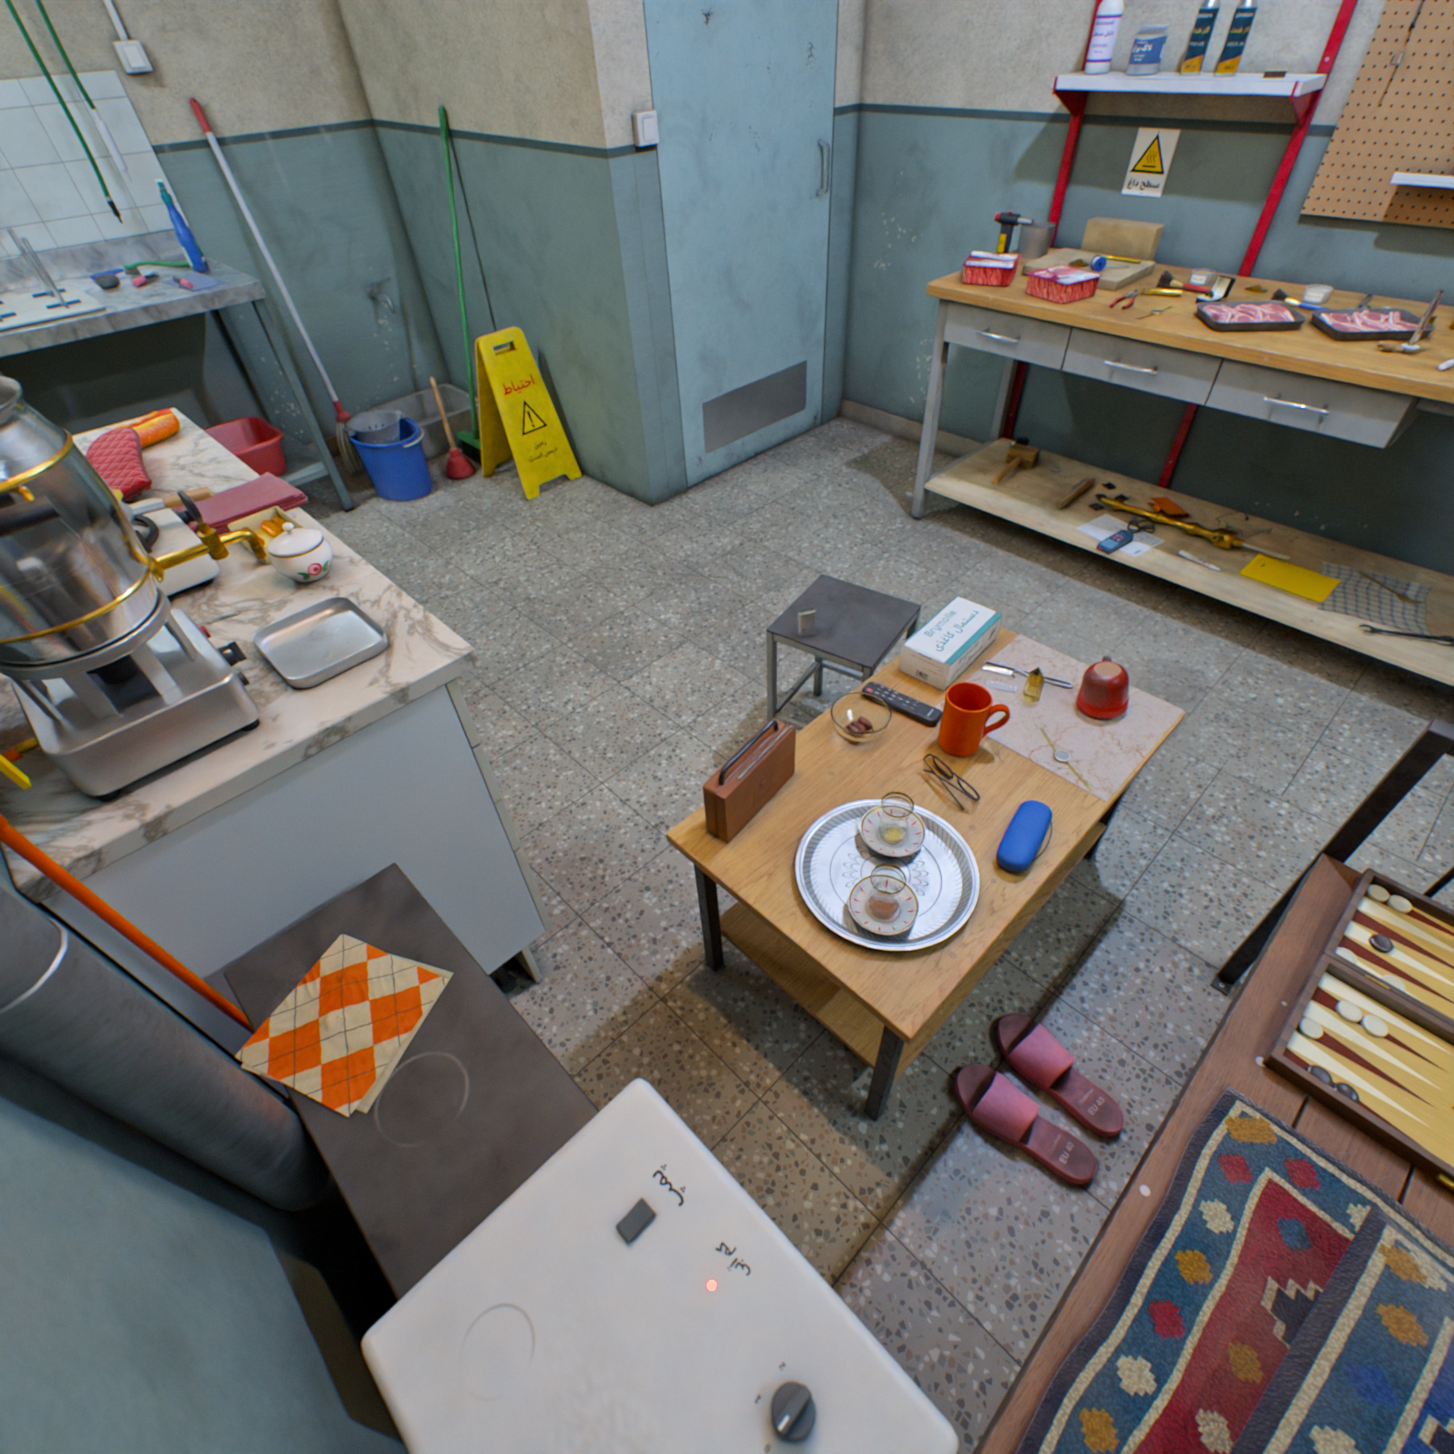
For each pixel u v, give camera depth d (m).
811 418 3.655
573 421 3.303
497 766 2.171
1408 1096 1.024
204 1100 0.704
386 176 3.318
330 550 1.260
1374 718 2.161
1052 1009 1.598
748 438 3.419
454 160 2.938
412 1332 0.613
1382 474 2.386
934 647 1.596
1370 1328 0.786
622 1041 1.590
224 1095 0.726
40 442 0.767
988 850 1.311
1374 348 1.891
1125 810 1.964
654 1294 0.623
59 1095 0.640
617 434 3.117
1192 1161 0.977
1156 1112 1.446
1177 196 2.393
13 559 0.759
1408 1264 0.829
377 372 3.673
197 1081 0.693
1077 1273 0.938
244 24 2.802
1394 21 1.894
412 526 3.184
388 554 3.030
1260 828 1.905
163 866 0.955
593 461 3.357
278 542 1.219
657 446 3.070
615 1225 0.659
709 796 1.281
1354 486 2.452
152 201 2.851
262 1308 0.720
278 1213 0.923
